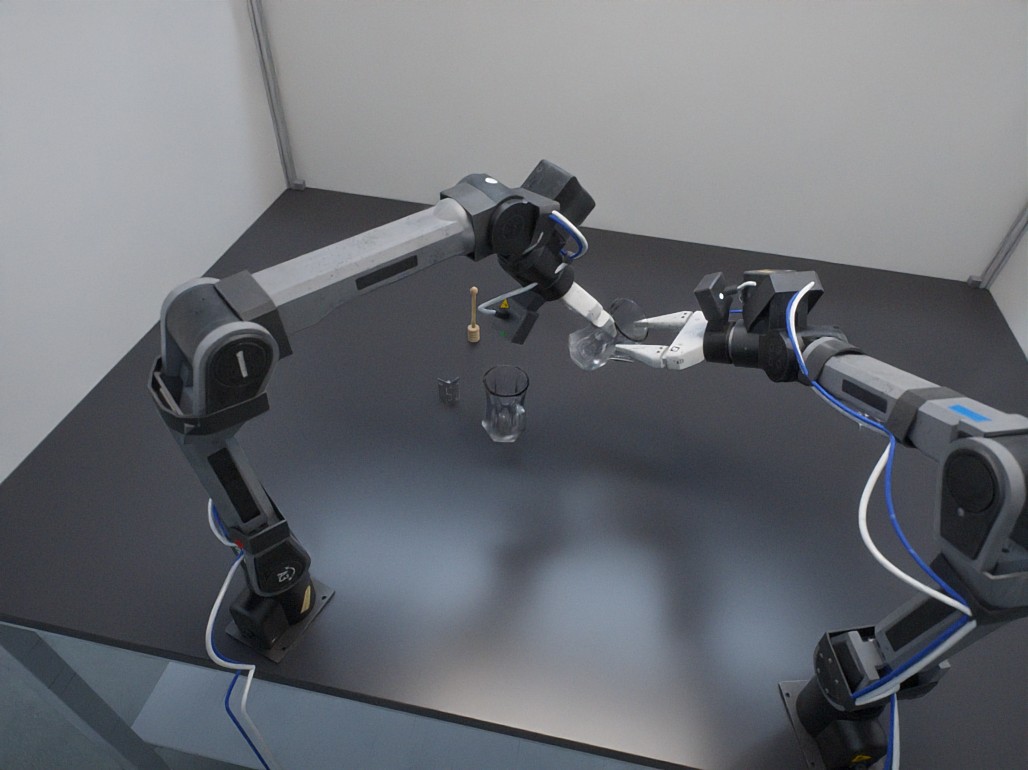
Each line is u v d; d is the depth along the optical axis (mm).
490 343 1159
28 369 908
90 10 911
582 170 1375
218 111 1226
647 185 1371
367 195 1671
